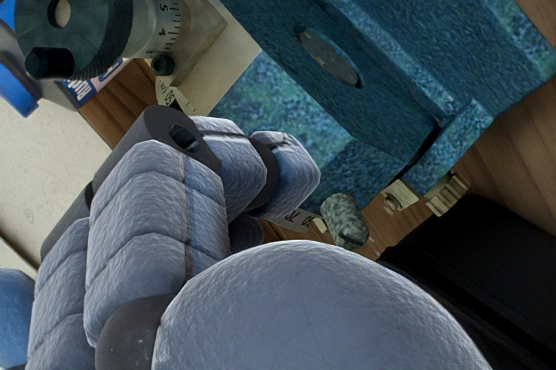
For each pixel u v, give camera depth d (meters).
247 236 0.176
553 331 0.291
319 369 0.091
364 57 0.291
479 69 0.259
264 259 0.098
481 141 0.320
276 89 0.230
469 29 0.245
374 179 0.243
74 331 0.120
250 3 0.250
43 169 0.761
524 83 0.244
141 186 0.123
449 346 0.093
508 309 0.304
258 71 0.230
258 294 0.095
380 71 0.292
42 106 0.746
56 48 0.196
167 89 0.256
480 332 0.304
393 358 0.090
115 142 0.766
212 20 0.229
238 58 0.232
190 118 0.148
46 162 0.761
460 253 0.328
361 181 0.241
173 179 0.127
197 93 0.240
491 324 0.301
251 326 0.094
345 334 0.091
